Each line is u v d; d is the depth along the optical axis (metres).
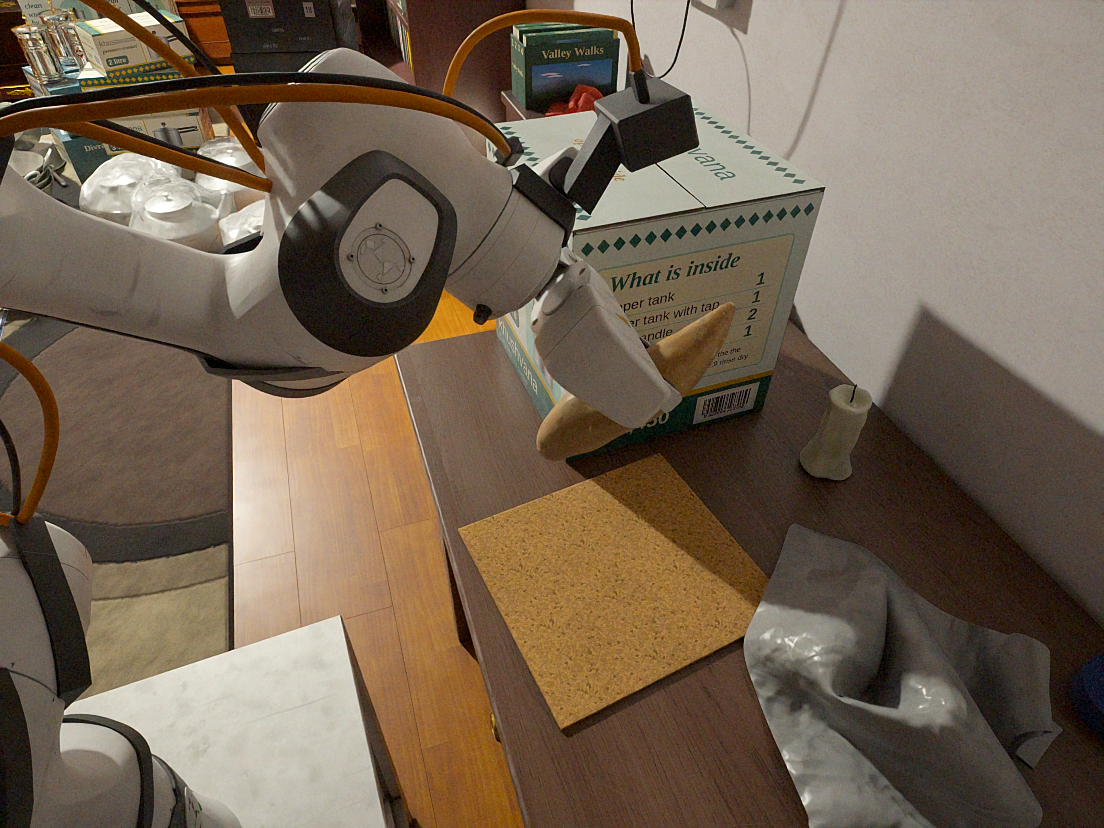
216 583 1.557
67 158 3.170
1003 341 0.759
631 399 0.444
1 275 0.344
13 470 0.406
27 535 0.438
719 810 0.574
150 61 2.671
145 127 2.769
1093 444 0.688
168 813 0.536
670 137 0.424
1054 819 0.573
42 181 2.730
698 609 0.707
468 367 0.995
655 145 0.425
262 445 1.887
